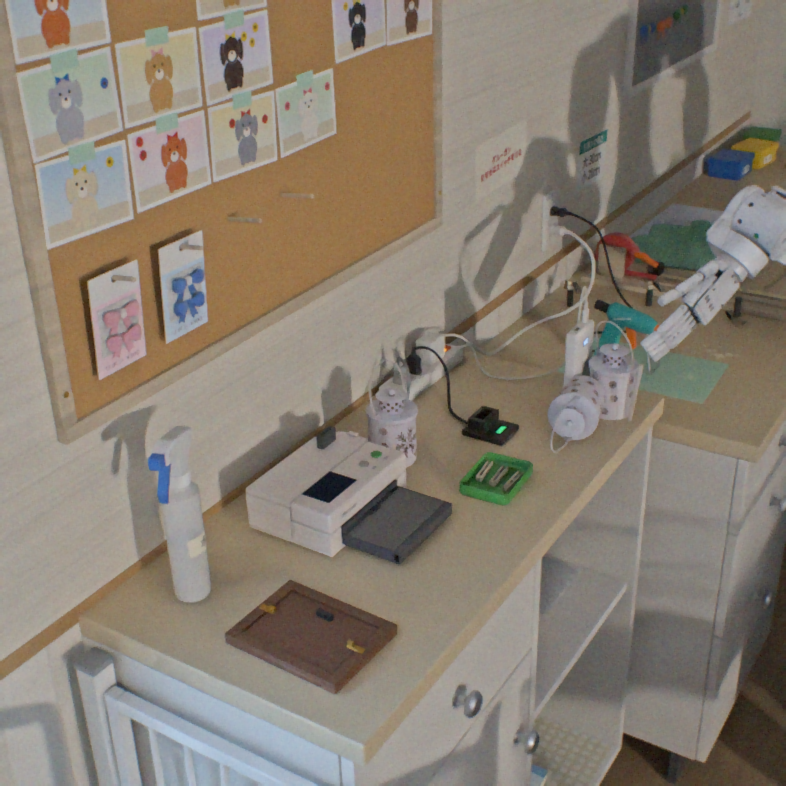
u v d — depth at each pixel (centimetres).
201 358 140.8
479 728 146.3
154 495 141.6
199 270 132.8
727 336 216.0
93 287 120.1
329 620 130.0
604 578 197.2
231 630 128.8
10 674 127.0
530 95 207.3
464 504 153.6
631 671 212.1
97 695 131.8
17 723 129.8
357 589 137.4
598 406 166.7
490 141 197.6
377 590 137.1
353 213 163.8
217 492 152.9
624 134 253.2
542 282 232.1
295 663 123.6
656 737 215.5
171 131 127.5
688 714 208.9
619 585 195.3
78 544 131.8
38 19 108.4
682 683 206.6
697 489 188.0
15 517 122.3
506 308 219.8
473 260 203.0
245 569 141.6
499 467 161.3
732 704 224.0
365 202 165.9
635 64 246.5
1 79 105.8
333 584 138.4
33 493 123.8
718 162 304.4
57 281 118.3
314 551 144.7
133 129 122.6
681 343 213.7
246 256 144.7
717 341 213.9
